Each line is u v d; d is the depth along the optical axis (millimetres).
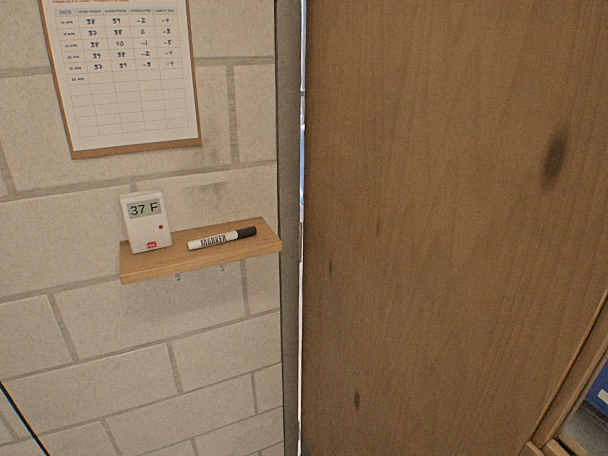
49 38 511
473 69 338
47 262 658
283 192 800
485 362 385
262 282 898
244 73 670
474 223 372
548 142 281
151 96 611
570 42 248
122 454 948
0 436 762
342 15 540
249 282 881
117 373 830
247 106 699
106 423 881
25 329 690
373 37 478
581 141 256
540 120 284
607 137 238
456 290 413
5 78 513
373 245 574
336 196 669
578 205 267
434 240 436
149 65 589
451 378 444
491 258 358
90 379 805
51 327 713
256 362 1011
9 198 586
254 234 736
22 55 511
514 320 342
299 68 696
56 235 646
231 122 700
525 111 295
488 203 351
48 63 531
